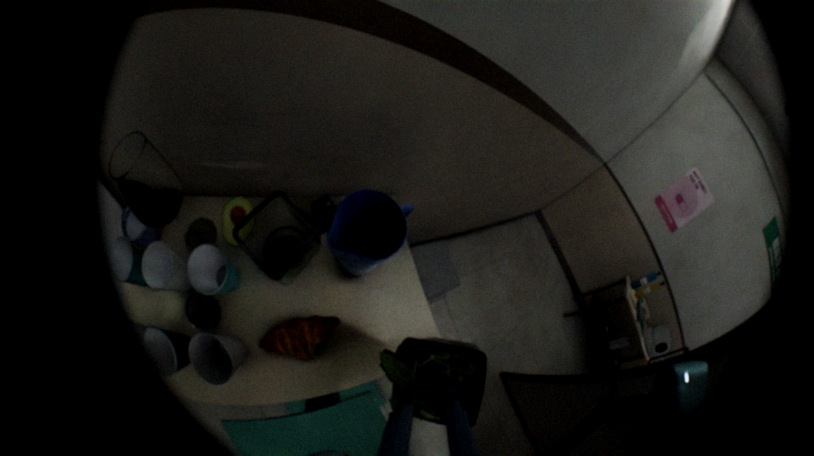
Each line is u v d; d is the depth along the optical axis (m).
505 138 0.480
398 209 0.296
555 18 0.217
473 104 0.336
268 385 0.112
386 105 0.270
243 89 0.143
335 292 0.287
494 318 1.164
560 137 0.612
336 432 0.118
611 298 1.449
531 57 0.278
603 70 0.360
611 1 0.189
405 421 0.060
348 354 0.227
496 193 0.871
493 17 0.201
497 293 1.322
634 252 1.349
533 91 0.357
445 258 0.890
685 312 0.698
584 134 0.687
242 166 0.222
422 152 0.403
